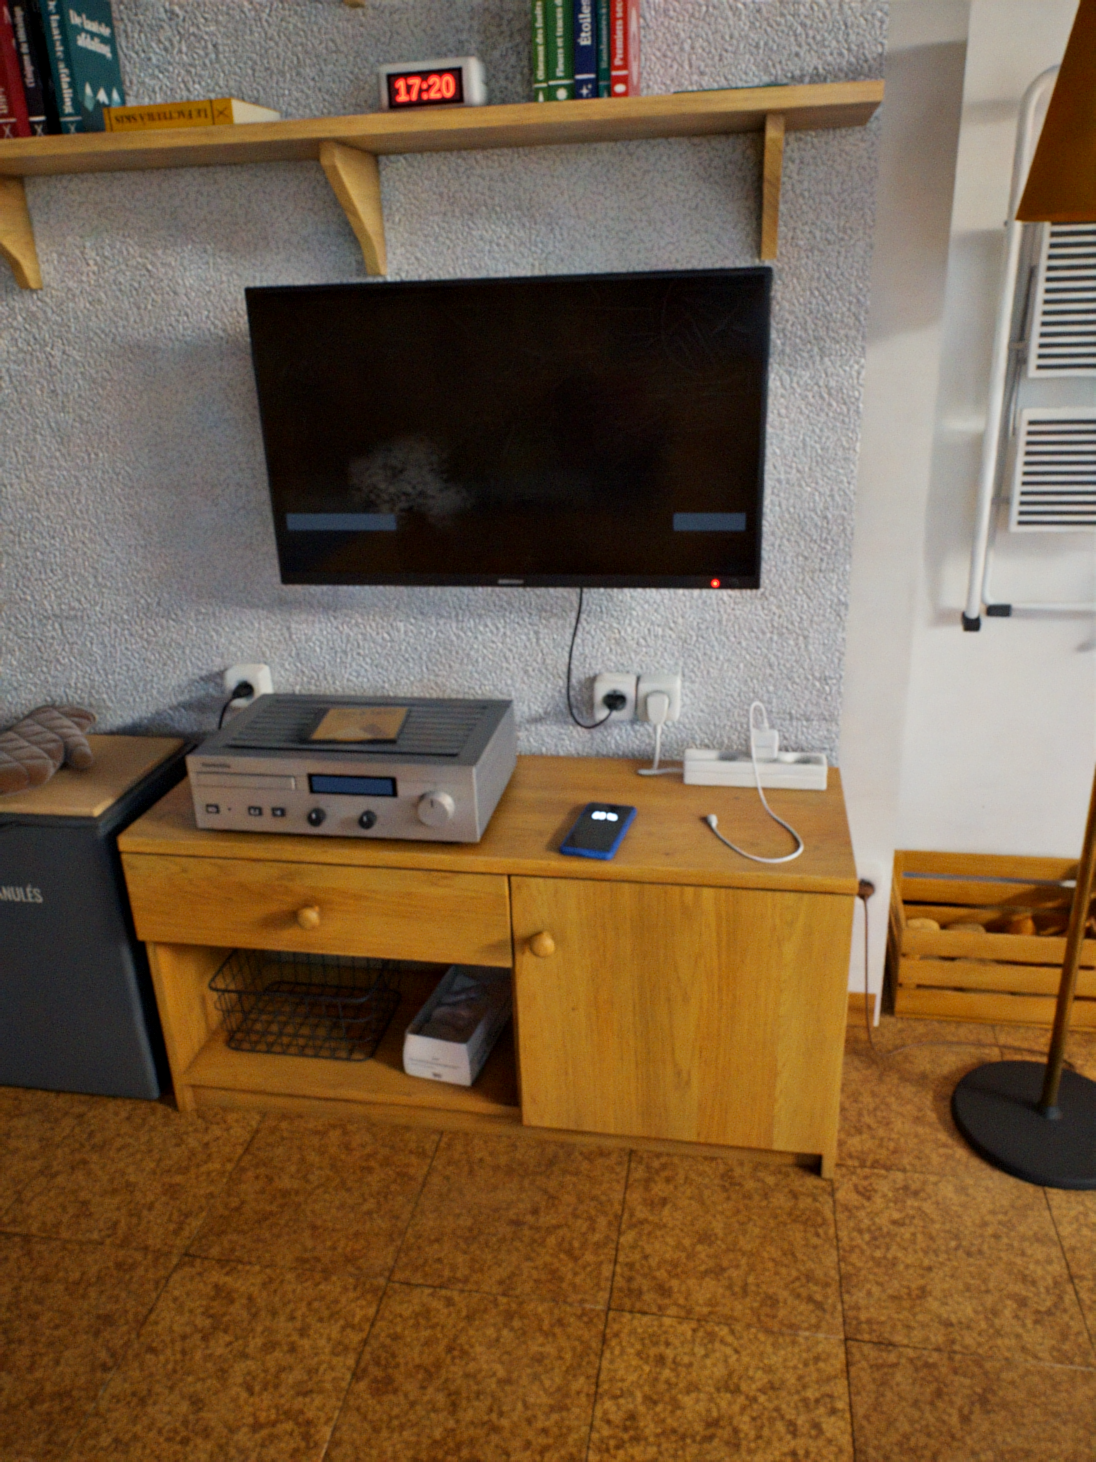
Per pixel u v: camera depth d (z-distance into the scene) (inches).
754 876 57.12
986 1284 57.35
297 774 60.61
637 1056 62.65
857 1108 69.79
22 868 66.70
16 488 73.67
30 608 76.90
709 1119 63.40
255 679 73.97
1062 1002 64.15
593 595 69.39
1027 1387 52.00
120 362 69.18
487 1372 53.70
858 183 58.44
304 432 63.20
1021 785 83.32
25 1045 72.15
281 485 64.62
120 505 72.80
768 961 58.85
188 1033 71.11
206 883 63.47
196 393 69.06
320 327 60.83
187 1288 58.87
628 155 59.87
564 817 63.74
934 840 86.20
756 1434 50.35
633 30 54.25
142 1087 71.70
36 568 75.64
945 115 56.63
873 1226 61.09
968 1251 59.31
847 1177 64.47
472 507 63.10
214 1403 52.70
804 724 70.10
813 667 68.62
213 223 65.05
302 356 61.60
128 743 74.05
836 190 58.74
